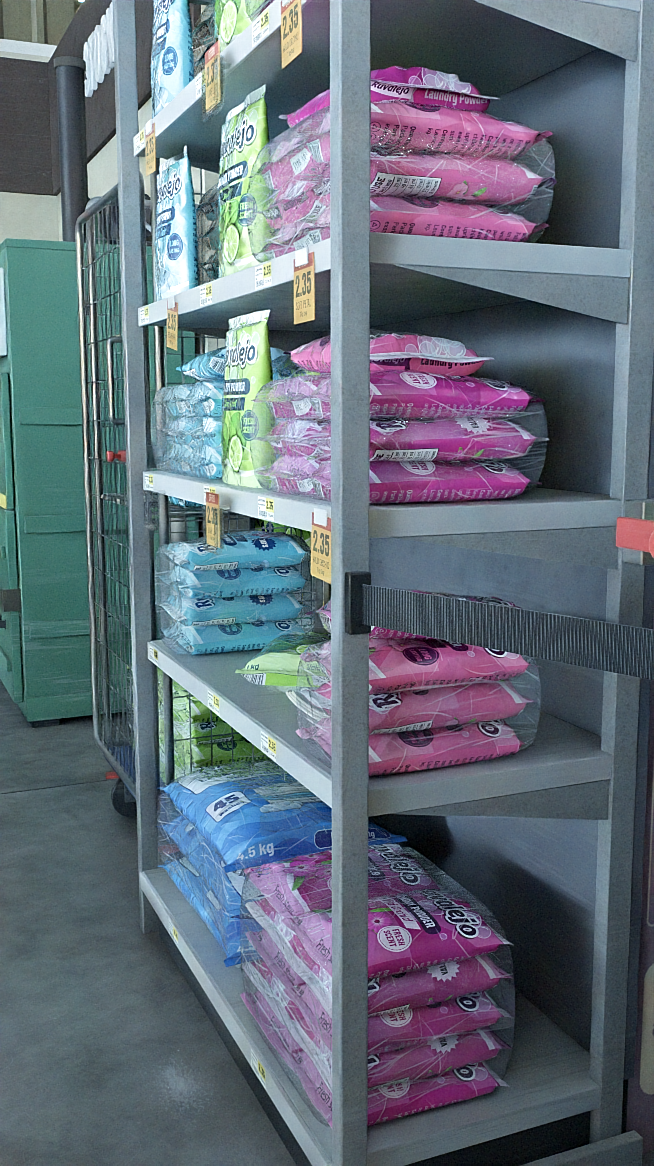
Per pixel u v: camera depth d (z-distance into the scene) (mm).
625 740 1581
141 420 2309
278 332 2391
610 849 1598
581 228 1637
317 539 1452
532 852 1865
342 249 1278
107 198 2605
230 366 1834
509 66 1654
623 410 1508
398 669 1453
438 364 1486
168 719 2519
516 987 1939
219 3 1752
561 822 1781
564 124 1659
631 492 1524
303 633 2189
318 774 1510
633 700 1576
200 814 2145
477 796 1499
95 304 3008
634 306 1484
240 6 1686
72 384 3958
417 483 1434
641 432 1517
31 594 4004
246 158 1715
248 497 1706
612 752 1578
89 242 2979
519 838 1900
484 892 2021
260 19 1533
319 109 1513
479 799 1504
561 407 1711
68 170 4219
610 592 1559
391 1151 1525
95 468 2974
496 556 1912
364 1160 1467
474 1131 1577
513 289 1413
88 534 3084
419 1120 1579
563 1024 1811
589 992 1739
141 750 2409
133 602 2358
